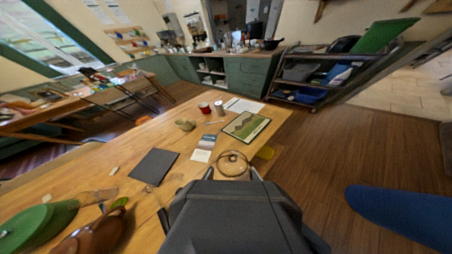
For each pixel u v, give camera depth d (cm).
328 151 104.1
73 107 124.5
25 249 27.5
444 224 39.6
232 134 51.6
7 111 121.8
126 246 28.3
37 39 146.2
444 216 40.2
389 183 80.2
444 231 39.4
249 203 6.9
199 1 144.8
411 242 60.1
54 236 31.4
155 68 257.3
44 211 31.0
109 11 164.8
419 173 82.2
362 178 84.7
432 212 42.9
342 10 87.1
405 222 48.6
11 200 42.2
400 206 51.0
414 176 81.3
